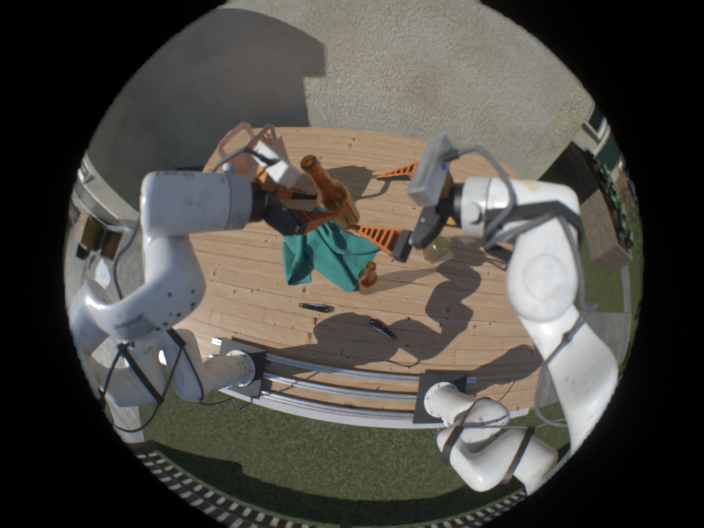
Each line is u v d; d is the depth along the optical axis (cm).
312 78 90.2
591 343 12.9
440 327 70.6
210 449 107.5
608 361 8.3
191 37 43.0
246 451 111.7
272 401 60.8
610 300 155.0
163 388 27.9
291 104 107.7
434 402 55.0
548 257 13.2
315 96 101.8
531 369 63.8
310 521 85.9
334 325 70.4
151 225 15.3
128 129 83.8
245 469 104.4
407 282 76.0
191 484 73.9
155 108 90.3
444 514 85.4
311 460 113.4
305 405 59.1
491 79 68.9
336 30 61.7
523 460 17.9
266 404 60.3
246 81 89.4
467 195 20.5
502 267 78.9
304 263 77.3
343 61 79.3
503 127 93.9
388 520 88.1
